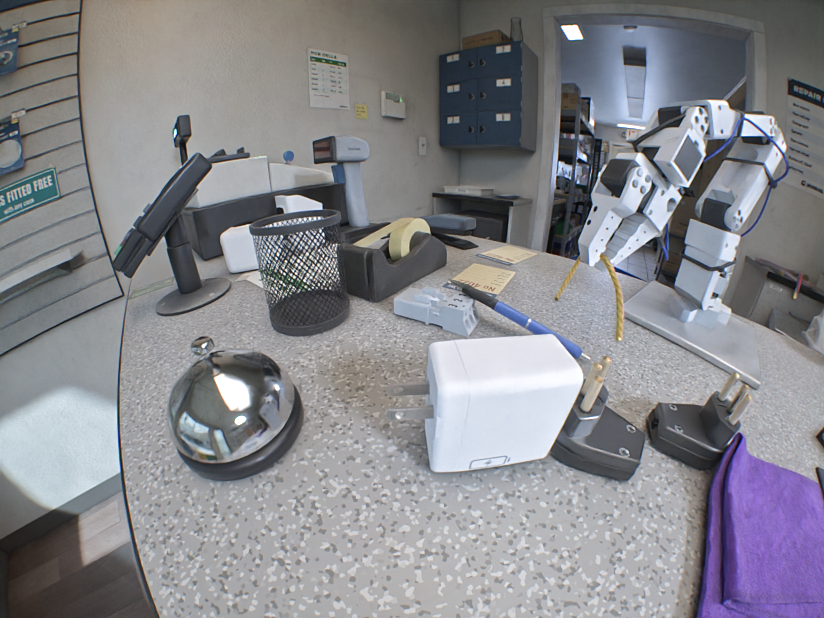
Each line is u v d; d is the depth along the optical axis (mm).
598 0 759
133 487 101
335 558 91
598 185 193
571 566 80
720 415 96
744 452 79
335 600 75
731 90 1142
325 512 110
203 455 107
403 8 1019
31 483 424
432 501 115
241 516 102
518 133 1271
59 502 520
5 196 278
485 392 98
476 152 1748
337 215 222
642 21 708
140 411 150
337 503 114
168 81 551
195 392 113
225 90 707
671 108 134
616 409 153
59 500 521
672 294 257
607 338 225
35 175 340
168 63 519
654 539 78
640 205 169
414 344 228
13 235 334
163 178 686
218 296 317
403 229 326
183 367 198
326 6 777
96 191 526
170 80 554
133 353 212
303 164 1065
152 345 225
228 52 641
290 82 863
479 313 271
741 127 107
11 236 329
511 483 120
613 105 3026
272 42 727
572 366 102
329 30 850
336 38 891
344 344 230
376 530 103
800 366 140
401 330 247
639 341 218
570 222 2859
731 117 109
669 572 62
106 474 713
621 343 217
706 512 78
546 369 102
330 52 907
